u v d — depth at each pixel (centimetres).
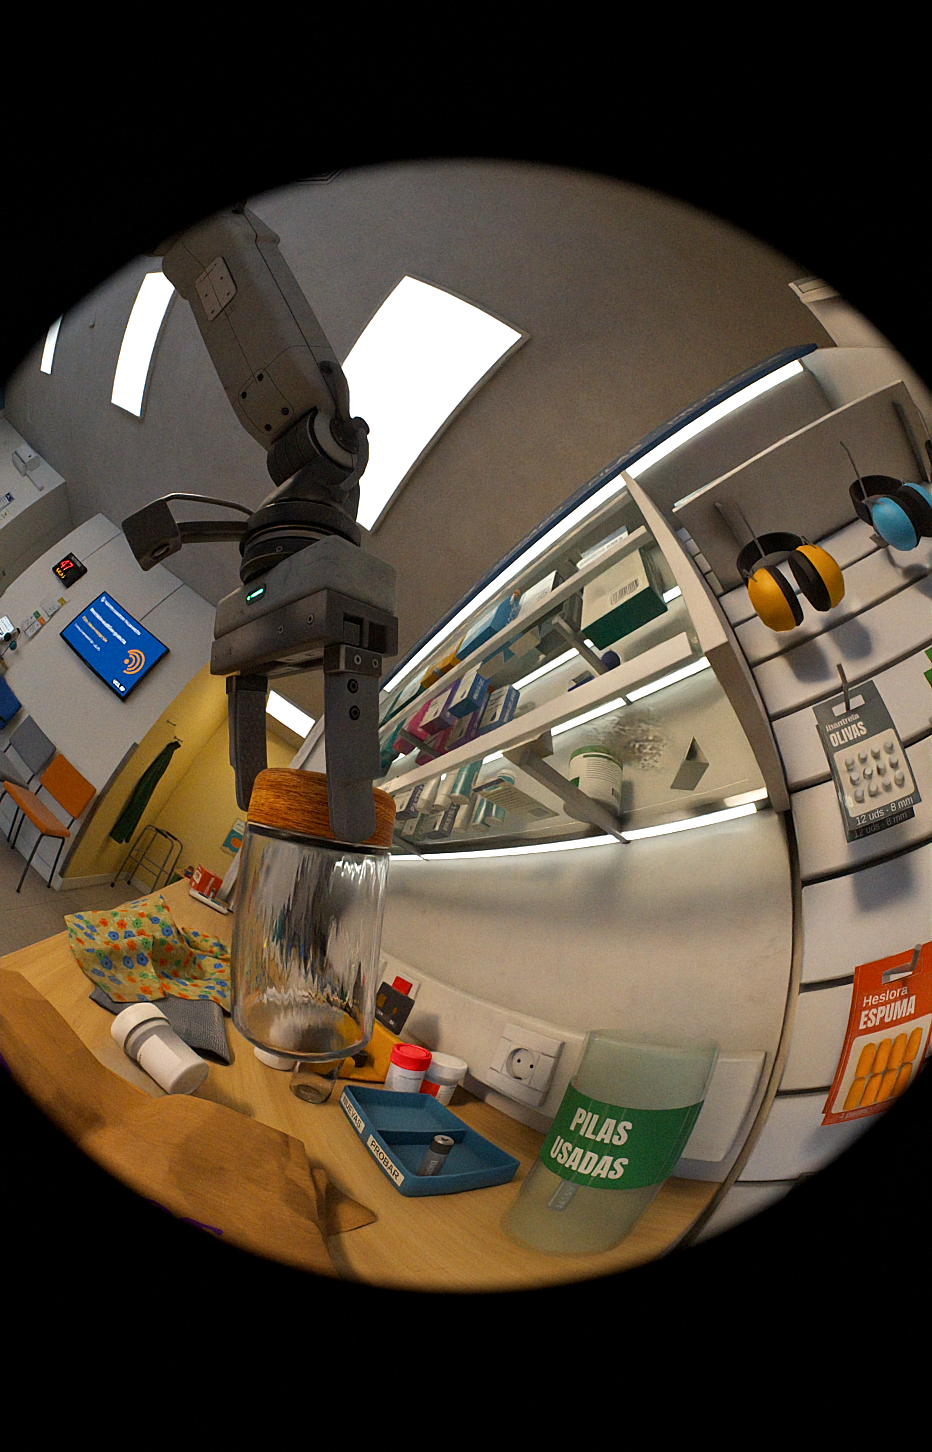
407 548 156.0
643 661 21.1
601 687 23.4
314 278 42.1
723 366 46.9
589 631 48.4
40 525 127.5
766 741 19.0
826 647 25.5
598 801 37.8
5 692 88.2
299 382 11.0
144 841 255.4
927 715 11.0
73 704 139.2
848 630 22.8
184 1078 8.1
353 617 13.3
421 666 98.0
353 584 12.8
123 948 18.2
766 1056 10.3
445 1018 35.2
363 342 72.3
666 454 56.3
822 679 24.9
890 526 11.7
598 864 40.2
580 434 92.3
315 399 12.3
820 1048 6.7
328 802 13.4
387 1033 29.7
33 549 135.8
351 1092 18.0
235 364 9.5
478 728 76.6
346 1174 7.0
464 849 62.4
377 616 14.3
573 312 51.7
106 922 21.3
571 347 64.5
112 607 167.0
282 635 12.8
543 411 89.1
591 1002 27.5
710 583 50.4
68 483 130.1
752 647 36.5
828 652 25.0
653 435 52.0
